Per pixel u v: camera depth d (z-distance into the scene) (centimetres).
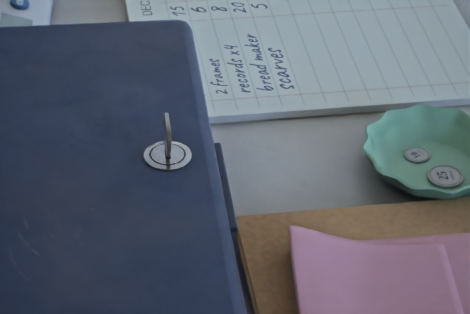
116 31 85.4
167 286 66.5
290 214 85.5
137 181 73.1
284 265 81.7
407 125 93.3
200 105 79.2
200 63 100.0
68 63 82.3
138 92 80.0
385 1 107.9
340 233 84.1
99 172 73.7
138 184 72.9
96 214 70.8
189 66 82.3
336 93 97.3
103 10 107.1
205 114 78.5
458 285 80.6
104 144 75.7
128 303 65.4
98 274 67.1
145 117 77.9
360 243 82.9
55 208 71.1
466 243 83.6
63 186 72.6
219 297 65.9
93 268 67.4
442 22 105.5
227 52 101.3
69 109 78.4
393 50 102.1
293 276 79.1
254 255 82.3
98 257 68.1
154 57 83.0
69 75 81.2
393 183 87.6
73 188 72.5
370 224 84.9
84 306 65.2
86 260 67.9
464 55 101.8
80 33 85.1
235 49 101.7
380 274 81.1
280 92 97.2
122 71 81.7
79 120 77.5
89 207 71.2
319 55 101.3
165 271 67.4
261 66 99.9
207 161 74.7
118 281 66.7
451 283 80.6
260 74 99.0
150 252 68.5
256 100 96.3
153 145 75.5
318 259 80.5
